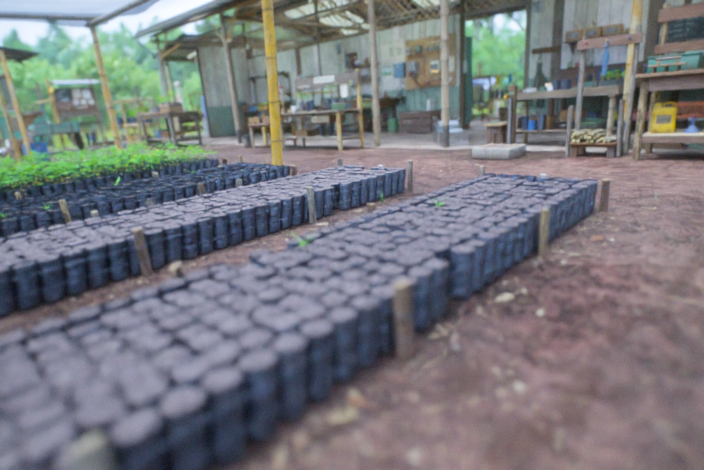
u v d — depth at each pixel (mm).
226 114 13116
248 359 987
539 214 2002
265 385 967
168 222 2315
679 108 6109
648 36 6535
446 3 5767
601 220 2427
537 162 4491
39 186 4082
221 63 12756
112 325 1220
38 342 1144
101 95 22997
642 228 2249
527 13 7597
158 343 1087
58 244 2041
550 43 7470
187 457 854
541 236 1961
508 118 5177
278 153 4468
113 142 13399
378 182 3306
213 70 12617
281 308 1243
